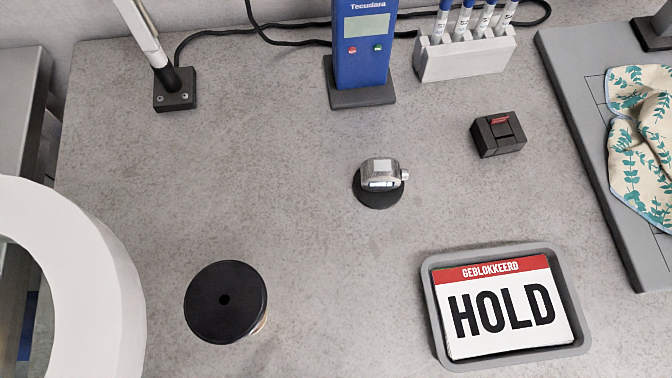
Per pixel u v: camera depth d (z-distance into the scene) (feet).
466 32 2.072
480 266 1.784
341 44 1.829
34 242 0.723
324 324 1.730
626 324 1.728
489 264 1.787
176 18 2.288
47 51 2.379
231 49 2.283
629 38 2.233
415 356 1.682
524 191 1.958
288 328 1.724
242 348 1.695
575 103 2.075
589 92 2.100
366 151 2.040
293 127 2.093
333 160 2.022
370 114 2.122
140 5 1.658
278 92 2.174
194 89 2.136
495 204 1.933
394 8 1.685
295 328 1.724
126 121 2.108
